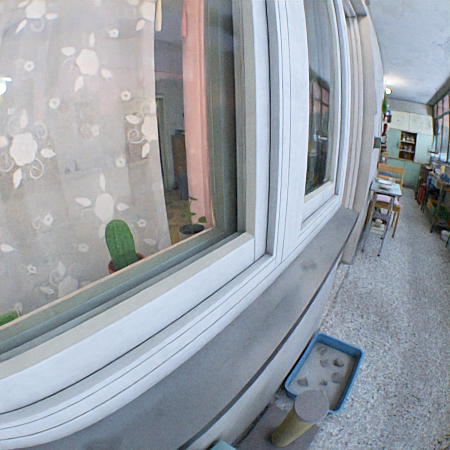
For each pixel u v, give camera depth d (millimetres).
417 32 1057
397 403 605
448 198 2484
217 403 218
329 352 1009
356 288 1533
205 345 301
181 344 261
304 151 416
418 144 4168
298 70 325
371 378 813
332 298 1466
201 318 283
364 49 1129
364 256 1953
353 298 1433
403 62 2038
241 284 345
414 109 4213
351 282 1610
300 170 417
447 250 1821
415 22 890
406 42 1415
